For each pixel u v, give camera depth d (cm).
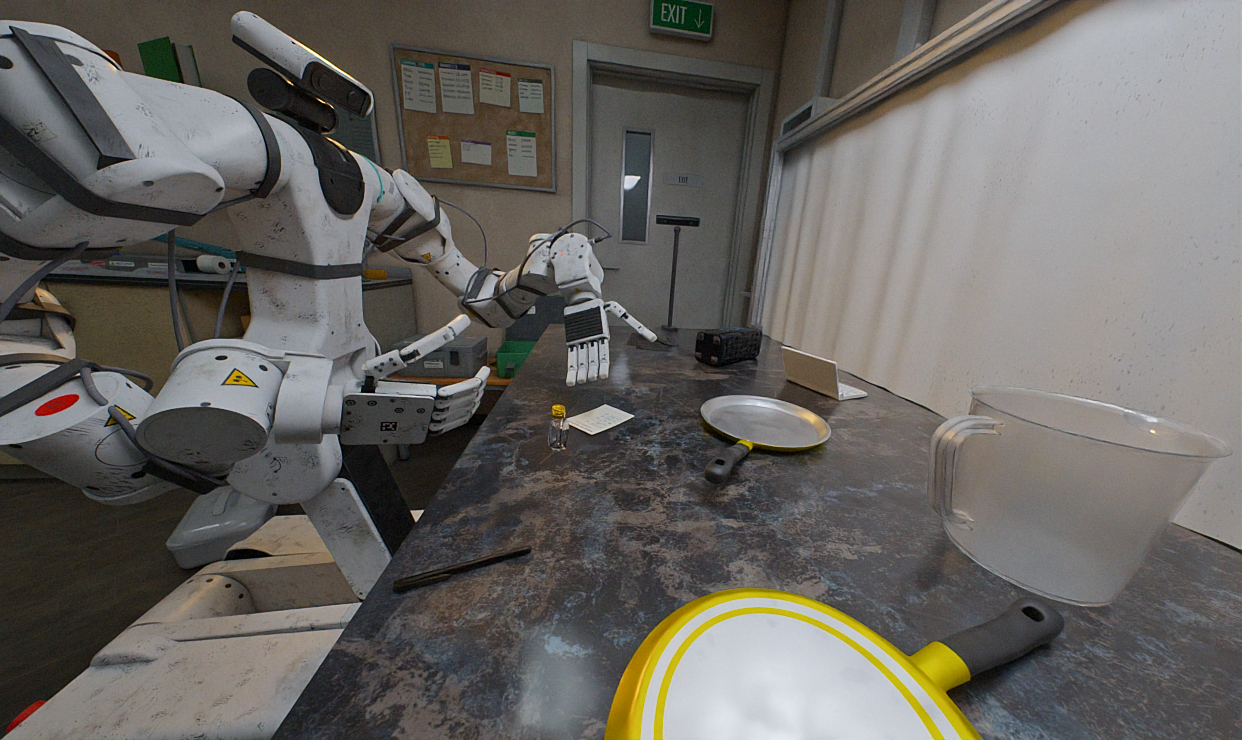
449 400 44.9
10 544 128.4
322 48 174.1
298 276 55.6
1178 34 46.9
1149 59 49.3
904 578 34.8
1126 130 51.4
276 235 52.8
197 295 152.0
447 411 45.9
